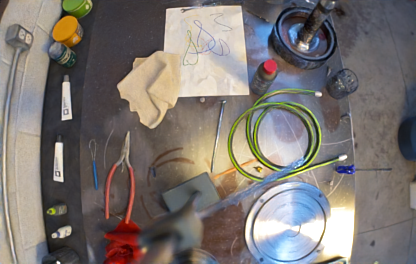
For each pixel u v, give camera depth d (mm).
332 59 798
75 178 759
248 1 827
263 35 809
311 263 714
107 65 802
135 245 682
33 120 727
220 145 765
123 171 758
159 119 755
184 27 814
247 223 726
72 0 758
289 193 723
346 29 1742
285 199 731
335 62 796
